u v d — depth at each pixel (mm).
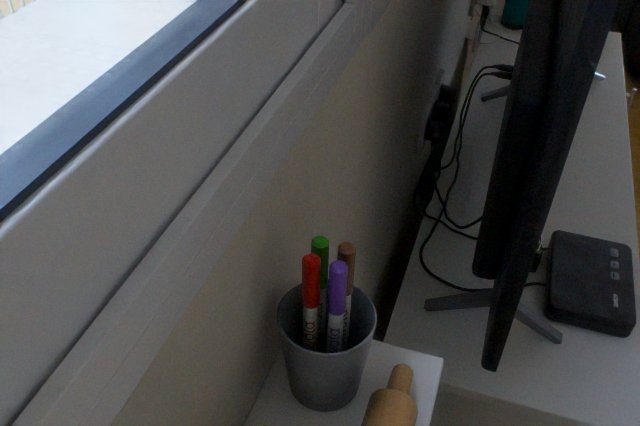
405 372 469
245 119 358
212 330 359
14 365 210
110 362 247
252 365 452
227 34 311
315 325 431
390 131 831
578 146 1365
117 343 249
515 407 879
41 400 218
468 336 960
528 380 901
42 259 212
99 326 243
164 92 265
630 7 2614
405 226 1309
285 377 494
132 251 269
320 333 462
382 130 768
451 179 1265
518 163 792
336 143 551
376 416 431
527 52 828
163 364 305
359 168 679
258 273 418
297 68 408
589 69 557
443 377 902
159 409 312
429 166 1559
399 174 1022
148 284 263
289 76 400
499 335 796
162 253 274
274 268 452
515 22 1805
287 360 445
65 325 233
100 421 250
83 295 240
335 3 481
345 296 406
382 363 506
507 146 784
